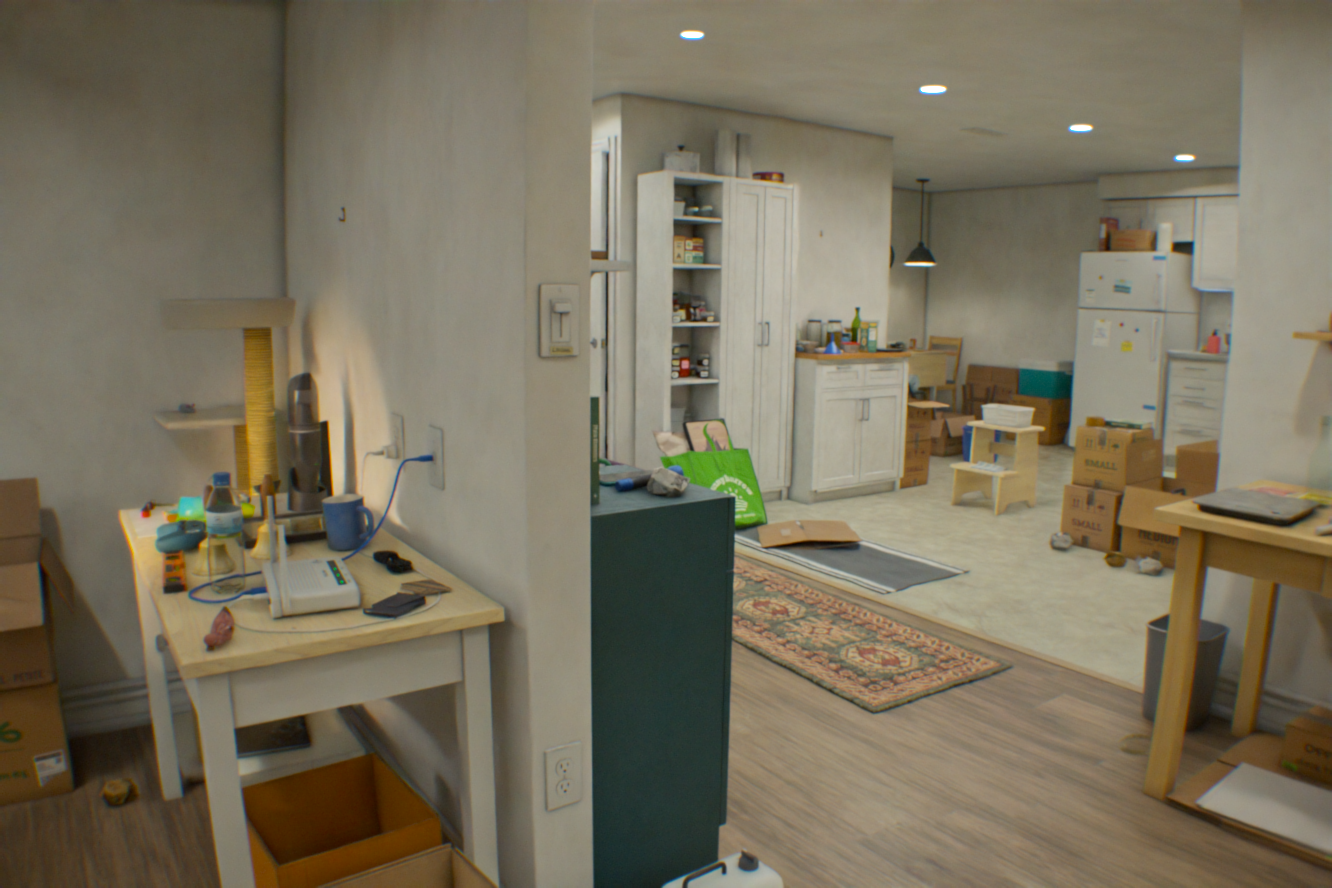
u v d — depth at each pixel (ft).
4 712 6.843
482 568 5.495
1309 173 7.984
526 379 4.851
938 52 13.325
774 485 18.847
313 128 7.816
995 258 29.548
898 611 12.430
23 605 6.697
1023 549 15.550
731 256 17.423
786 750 8.550
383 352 6.641
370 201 6.660
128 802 7.181
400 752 7.161
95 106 7.687
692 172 16.824
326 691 4.616
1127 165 23.117
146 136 7.984
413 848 5.380
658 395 17.129
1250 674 8.443
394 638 4.690
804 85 15.903
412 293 6.079
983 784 7.884
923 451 20.694
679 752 6.065
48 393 7.819
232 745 4.337
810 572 14.185
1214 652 8.674
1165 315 23.062
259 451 7.778
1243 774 7.620
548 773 5.240
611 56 14.120
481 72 5.007
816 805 7.585
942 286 31.383
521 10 4.585
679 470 6.347
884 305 21.461
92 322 7.958
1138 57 12.774
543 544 5.043
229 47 8.272
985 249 29.826
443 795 6.447
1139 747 8.465
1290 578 6.584
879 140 20.677
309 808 5.961
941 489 20.447
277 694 4.471
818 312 20.299
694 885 5.326
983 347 30.251
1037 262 28.304
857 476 19.361
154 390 8.358
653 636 5.808
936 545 15.787
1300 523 6.761
